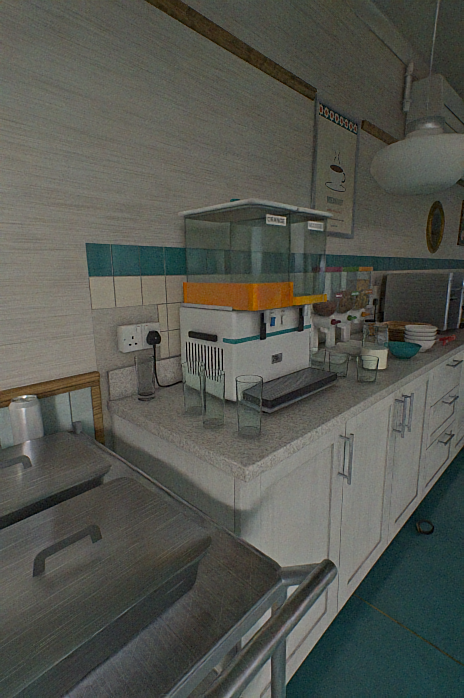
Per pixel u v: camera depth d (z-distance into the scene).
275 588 0.537
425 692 1.183
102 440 1.206
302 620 1.148
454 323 2.484
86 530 0.524
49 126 0.985
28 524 0.578
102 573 0.482
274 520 0.957
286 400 1.100
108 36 1.065
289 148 1.708
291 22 1.603
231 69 1.401
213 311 1.130
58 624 0.416
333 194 2.020
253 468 0.796
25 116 0.944
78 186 1.057
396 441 1.544
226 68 1.383
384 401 1.386
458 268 4.037
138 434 1.109
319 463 1.095
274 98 1.591
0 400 0.968
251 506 0.862
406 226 2.840
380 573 1.624
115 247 1.156
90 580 0.472
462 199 3.786
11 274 0.966
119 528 0.564
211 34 1.301
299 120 1.732
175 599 0.512
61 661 0.380
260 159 1.579
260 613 0.515
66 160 1.025
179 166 1.291
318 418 1.039
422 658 1.281
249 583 0.545
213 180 1.409
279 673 0.591
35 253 1.000
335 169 2.000
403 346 1.787
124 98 1.120
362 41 2.026
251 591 0.531
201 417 1.056
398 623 1.401
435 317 2.318
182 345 1.266
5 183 0.931
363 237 2.358
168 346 1.360
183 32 1.235
